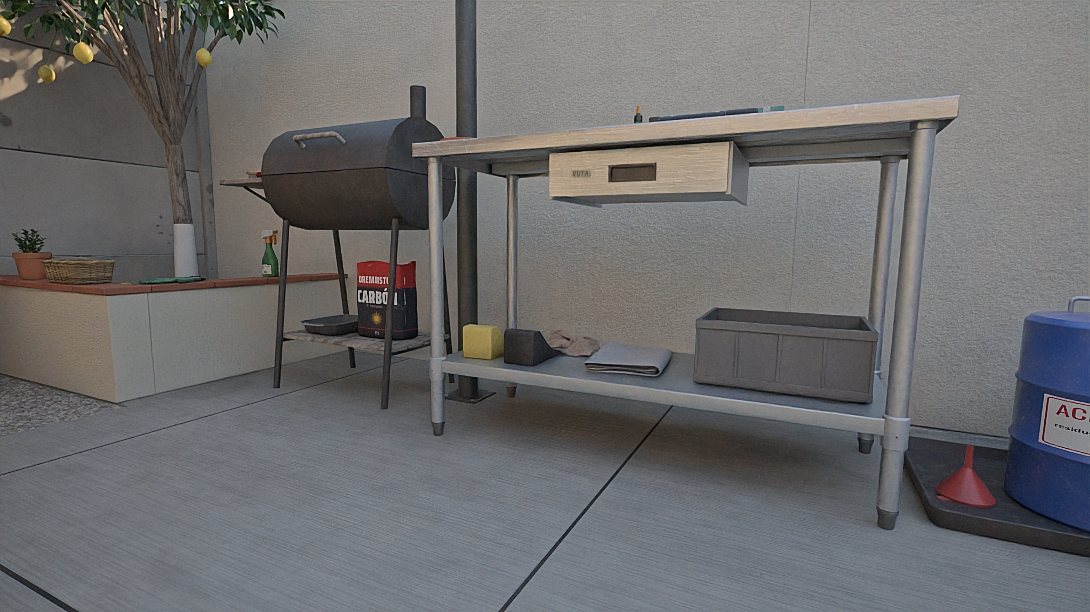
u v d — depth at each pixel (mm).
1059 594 924
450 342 2175
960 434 1701
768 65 1867
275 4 2882
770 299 1943
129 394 1960
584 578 952
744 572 975
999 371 1672
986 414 1698
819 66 1800
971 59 1623
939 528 1136
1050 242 1587
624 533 1101
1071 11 1515
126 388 1950
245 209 3163
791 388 1267
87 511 1163
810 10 1795
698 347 1357
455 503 1219
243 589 911
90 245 2753
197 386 2155
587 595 906
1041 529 1055
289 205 2022
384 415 1826
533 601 889
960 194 1669
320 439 1599
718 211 1991
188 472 1363
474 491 1278
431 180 1541
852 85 1764
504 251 2414
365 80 2664
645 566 989
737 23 1897
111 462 1418
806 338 1246
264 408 1886
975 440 1653
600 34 2118
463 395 2032
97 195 2767
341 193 1868
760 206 1926
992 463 1462
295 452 1499
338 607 869
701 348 1355
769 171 1901
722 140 1257
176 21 2555
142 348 1989
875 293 1482
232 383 2207
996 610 881
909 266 1056
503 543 1059
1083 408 1101
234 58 3069
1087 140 1529
